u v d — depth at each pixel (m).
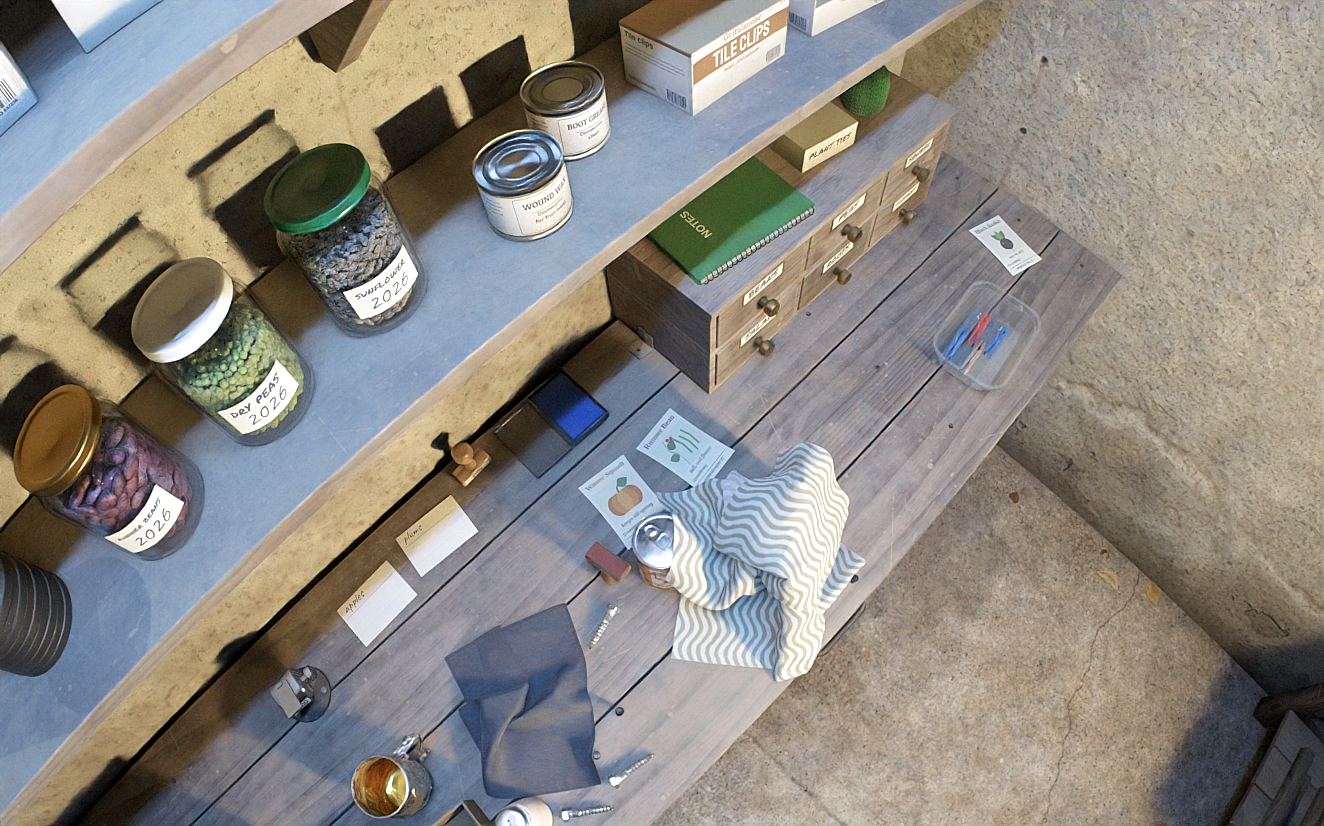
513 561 0.985
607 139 0.643
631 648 0.930
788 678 0.900
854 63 0.686
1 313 0.414
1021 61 1.070
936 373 1.076
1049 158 1.172
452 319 0.569
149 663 0.471
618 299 1.080
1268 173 0.840
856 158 0.985
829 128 0.951
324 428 0.534
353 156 0.466
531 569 0.979
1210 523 1.417
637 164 0.630
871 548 0.968
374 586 0.976
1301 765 1.289
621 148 0.641
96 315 0.491
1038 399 1.652
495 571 0.980
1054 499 1.834
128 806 0.845
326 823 0.843
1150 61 0.882
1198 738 1.537
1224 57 0.777
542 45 0.670
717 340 0.957
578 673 0.914
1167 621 1.672
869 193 0.999
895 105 1.035
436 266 0.593
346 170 0.461
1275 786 1.308
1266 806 1.292
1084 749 1.561
